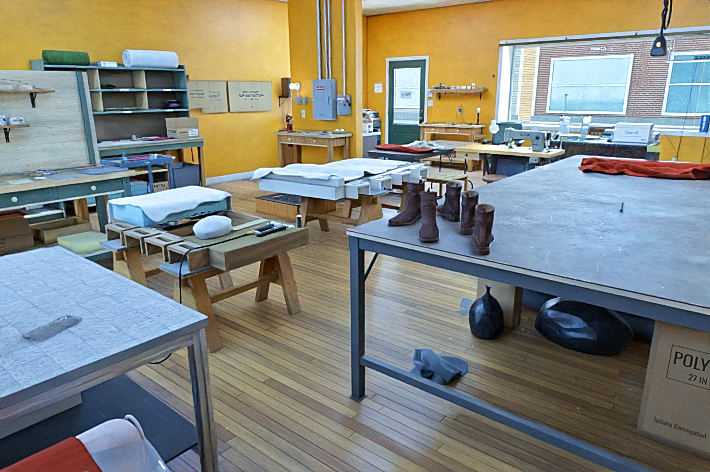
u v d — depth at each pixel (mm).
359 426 2282
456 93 9711
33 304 1813
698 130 7659
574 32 8165
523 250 1948
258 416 2358
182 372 2733
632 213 2517
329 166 5451
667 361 2069
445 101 9896
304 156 7816
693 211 2549
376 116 10783
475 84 9427
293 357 2879
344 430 2256
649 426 2172
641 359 2832
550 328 2931
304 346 3003
